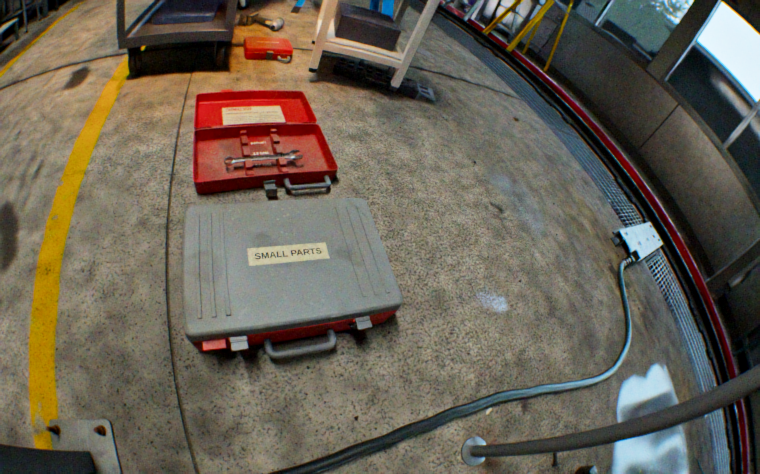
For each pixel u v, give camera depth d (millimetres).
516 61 2852
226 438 414
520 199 1149
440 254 820
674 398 873
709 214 2394
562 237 1123
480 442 551
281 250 542
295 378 521
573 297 938
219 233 514
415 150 1063
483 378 651
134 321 453
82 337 384
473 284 801
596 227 1332
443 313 716
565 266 1019
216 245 499
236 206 558
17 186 425
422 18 919
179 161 688
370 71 1246
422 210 893
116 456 301
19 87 549
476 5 3428
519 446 419
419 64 1669
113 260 491
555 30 3962
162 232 572
